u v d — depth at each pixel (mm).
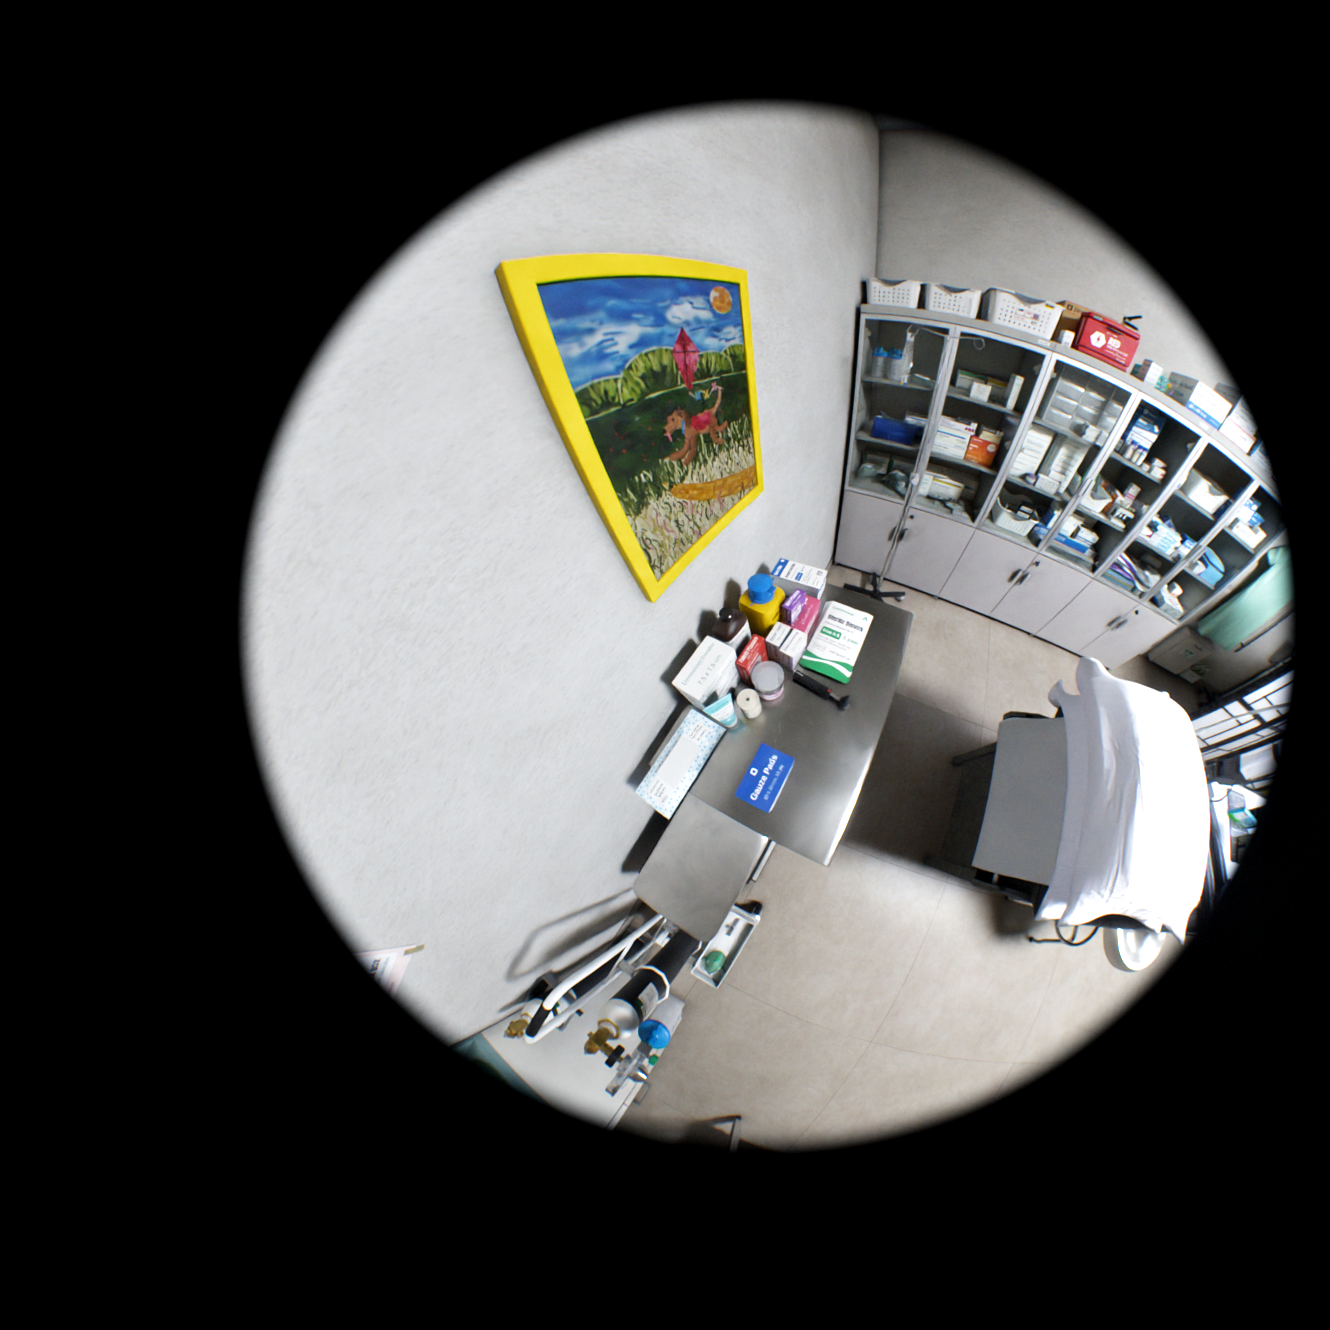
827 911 960
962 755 1216
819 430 995
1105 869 250
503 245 85
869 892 991
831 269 548
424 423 129
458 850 240
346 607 112
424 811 197
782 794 586
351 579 113
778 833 537
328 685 100
